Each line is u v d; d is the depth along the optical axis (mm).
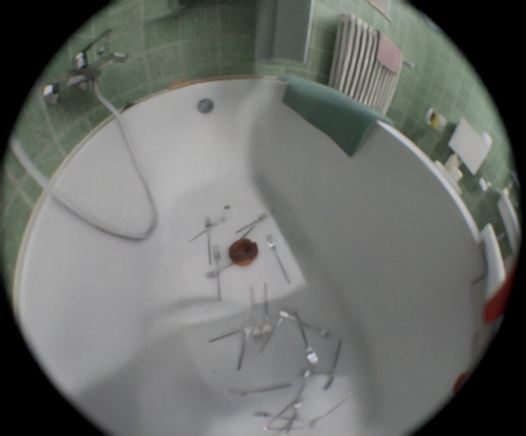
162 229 473
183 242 505
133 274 264
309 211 521
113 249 222
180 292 402
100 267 168
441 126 495
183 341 303
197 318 369
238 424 155
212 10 152
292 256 499
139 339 180
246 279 453
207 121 520
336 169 366
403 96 639
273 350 330
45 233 55
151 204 441
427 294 151
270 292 432
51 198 71
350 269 381
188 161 594
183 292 405
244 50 365
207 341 332
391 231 247
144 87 338
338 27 227
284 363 305
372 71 394
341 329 352
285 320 383
